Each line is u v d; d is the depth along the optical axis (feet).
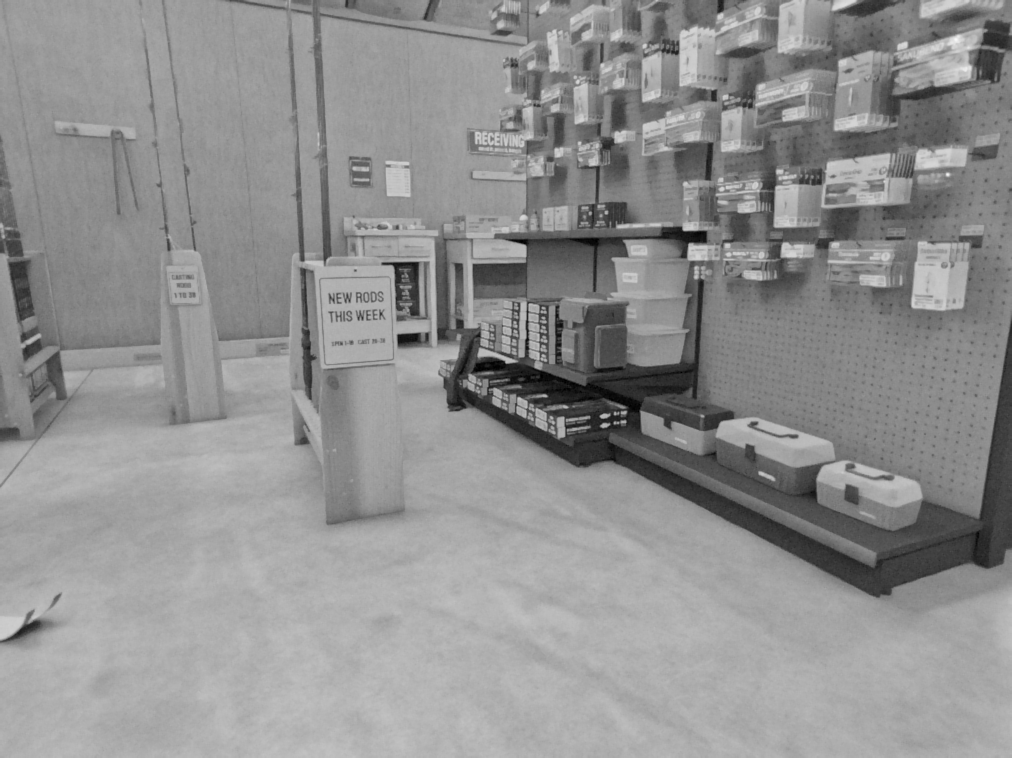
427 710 3.643
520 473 7.310
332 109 15.261
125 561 5.386
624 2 7.818
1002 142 4.858
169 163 14.033
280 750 3.383
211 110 14.198
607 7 8.345
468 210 17.191
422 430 9.009
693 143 6.816
